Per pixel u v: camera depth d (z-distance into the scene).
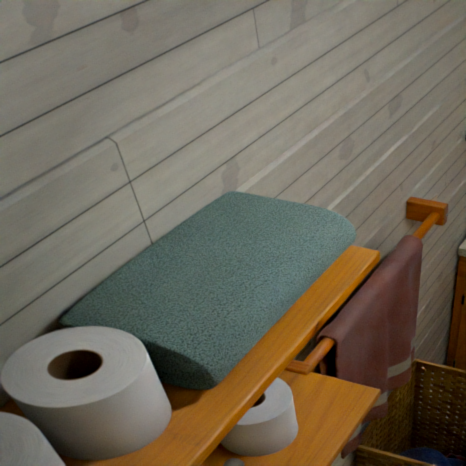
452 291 2.322
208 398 0.717
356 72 1.129
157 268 0.751
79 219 0.709
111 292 0.721
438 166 1.693
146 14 0.688
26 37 0.581
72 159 0.680
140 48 0.698
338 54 1.056
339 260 0.891
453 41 1.469
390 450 2.246
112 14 0.651
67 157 0.666
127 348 0.638
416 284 1.585
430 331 2.254
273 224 0.819
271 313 0.743
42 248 0.680
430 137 1.564
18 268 0.663
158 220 0.822
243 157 0.931
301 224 0.821
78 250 0.724
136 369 0.619
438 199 1.794
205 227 0.811
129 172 0.748
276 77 0.930
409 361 1.711
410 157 1.498
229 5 0.793
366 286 1.359
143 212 0.793
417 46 1.310
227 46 0.817
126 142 0.728
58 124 0.643
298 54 0.957
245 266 0.755
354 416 1.117
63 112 0.643
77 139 0.669
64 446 0.643
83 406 0.590
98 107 0.678
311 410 1.125
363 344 1.437
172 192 0.825
